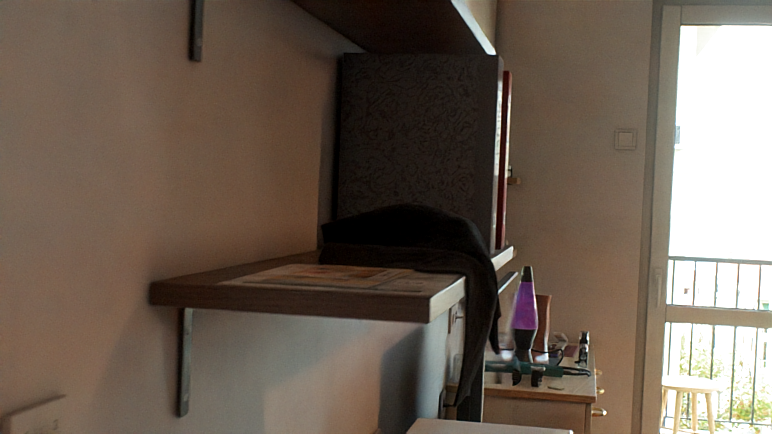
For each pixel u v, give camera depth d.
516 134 4.302
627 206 4.224
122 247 0.926
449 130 1.623
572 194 4.264
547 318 3.726
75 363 0.850
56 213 0.808
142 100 0.953
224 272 1.116
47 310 0.802
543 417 3.169
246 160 1.251
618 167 4.227
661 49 4.261
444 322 3.140
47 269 0.799
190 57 1.061
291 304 0.957
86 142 0.851
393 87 1.640
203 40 1.094
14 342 0.757
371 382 2.074
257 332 1.326
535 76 4.282
